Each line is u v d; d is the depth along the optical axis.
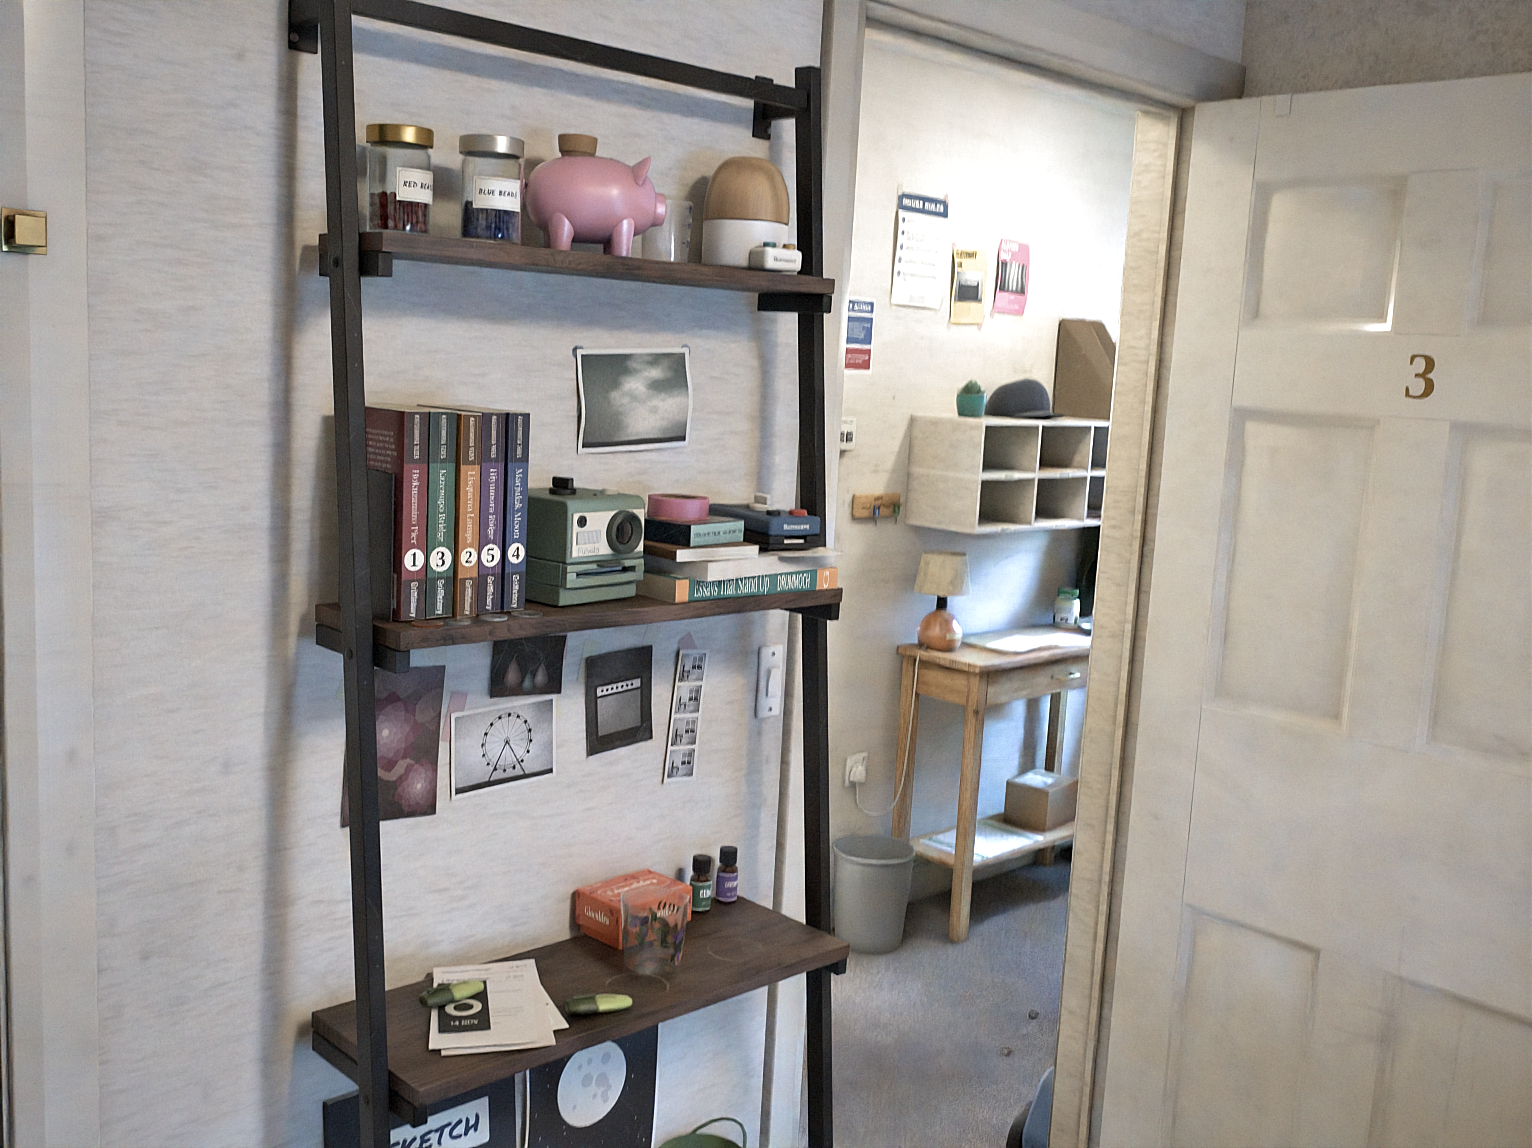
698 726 1.683
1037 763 4.853
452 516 1.271
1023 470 4.223
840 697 4.141
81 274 1.148
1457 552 1.974
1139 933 2.357
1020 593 4.655
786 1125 1.868
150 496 1.225
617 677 1.592
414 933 1.465
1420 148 1.967
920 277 4.119
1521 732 1.924
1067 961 2.517
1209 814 2.254
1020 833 4.467
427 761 1.444
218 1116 1.347
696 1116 1.778
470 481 1.274
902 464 4.182
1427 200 1.964
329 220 1.218
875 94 3.898
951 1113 3.225
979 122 4.201
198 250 1.224
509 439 1.297
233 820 1.316
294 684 1.338
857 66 1.693
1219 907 2.252
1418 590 2.005
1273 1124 2.215
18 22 1.094
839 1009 3.709
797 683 1.767
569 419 1.505
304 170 1.276
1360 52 2.143
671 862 1.690
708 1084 1.785
